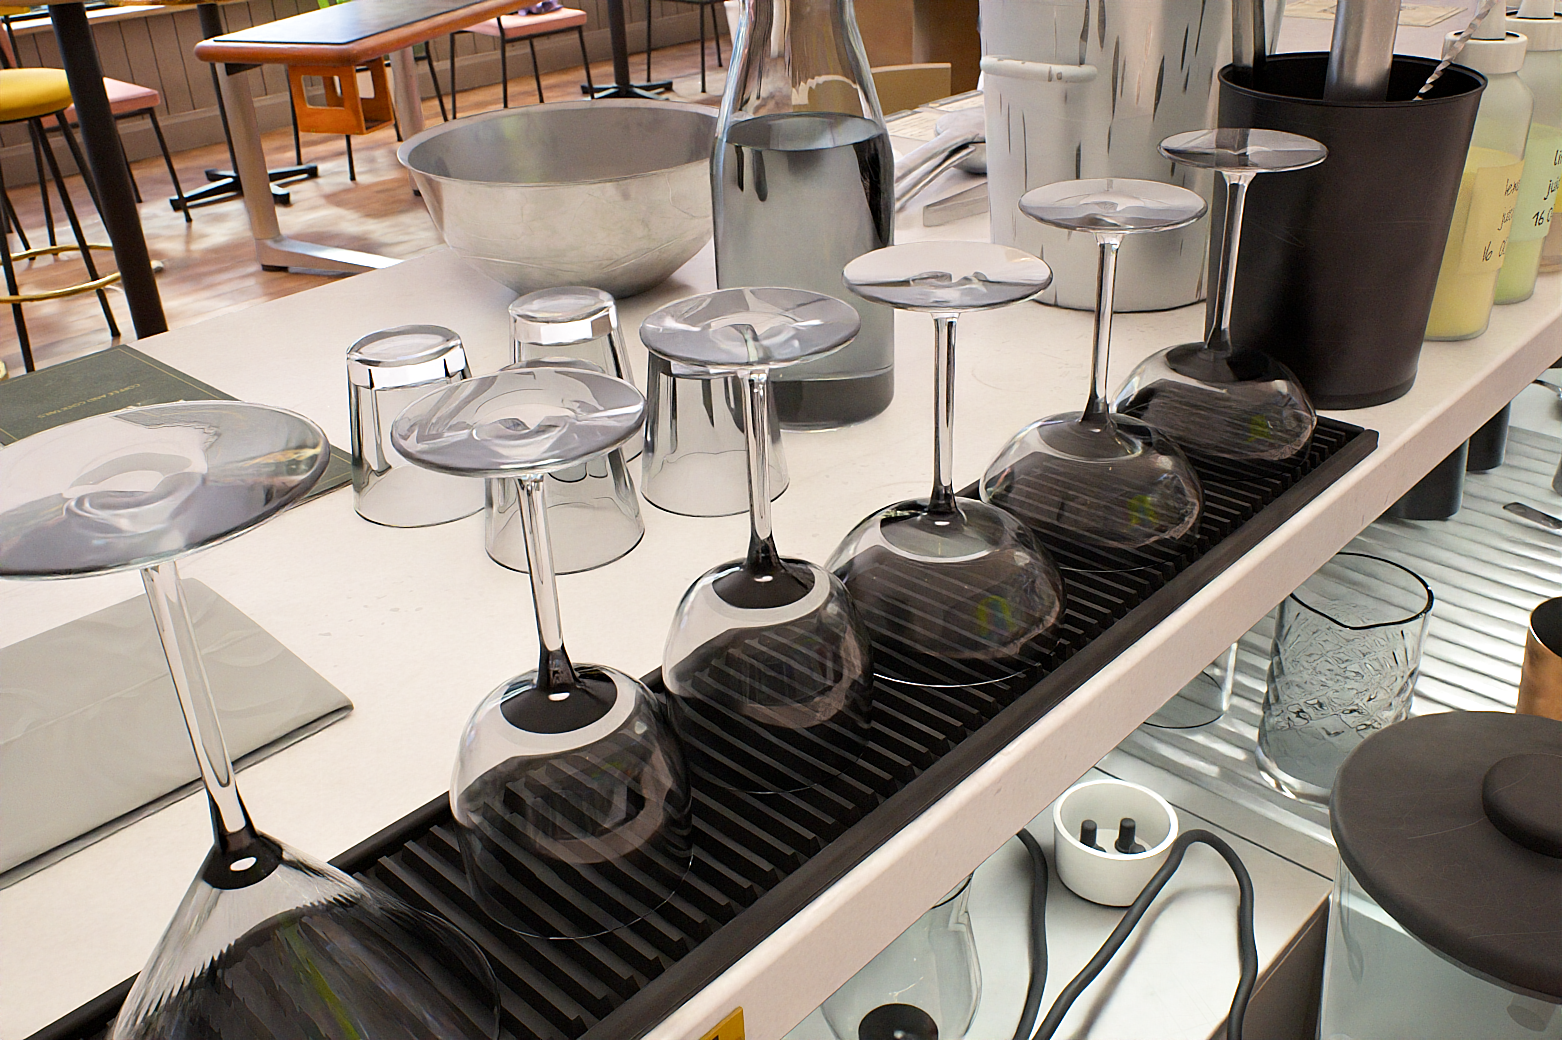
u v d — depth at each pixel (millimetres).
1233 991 786
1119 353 802
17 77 3453
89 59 3022
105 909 437
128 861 456
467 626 573
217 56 3960
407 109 5061
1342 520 661
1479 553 1197
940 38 5367
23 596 608
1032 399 751
